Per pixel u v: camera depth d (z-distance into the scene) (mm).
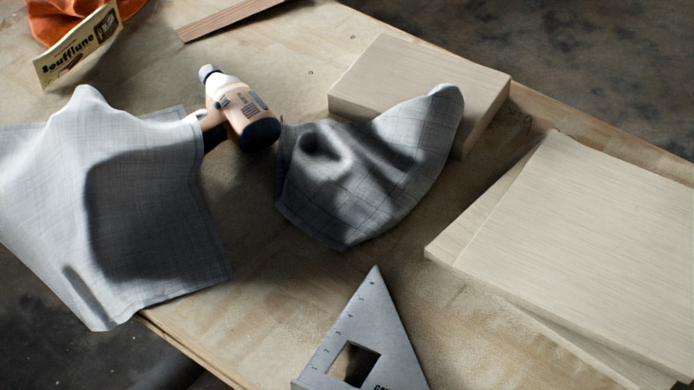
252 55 1244
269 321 970
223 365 938
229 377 948
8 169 1118
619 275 947
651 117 2414
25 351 2023
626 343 895
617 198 1013
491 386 910
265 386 920
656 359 882
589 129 1131
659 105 2441
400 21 2704
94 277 1015
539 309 931
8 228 1100
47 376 1980
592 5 2723
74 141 1041
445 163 1104
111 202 1027
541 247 974
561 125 1137
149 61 1245
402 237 1035
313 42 1256
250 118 1090
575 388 905
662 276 944
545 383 910
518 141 1123
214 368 956
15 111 1193
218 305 985
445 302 976
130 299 992
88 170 1012
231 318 974
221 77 1143
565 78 2522
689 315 912
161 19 1303
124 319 1020
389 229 1043
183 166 1068
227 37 1271
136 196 1047
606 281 943
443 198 1069
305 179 1070
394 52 1181
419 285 992
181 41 1269
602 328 907
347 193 1054
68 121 1063
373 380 908
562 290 938
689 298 925
